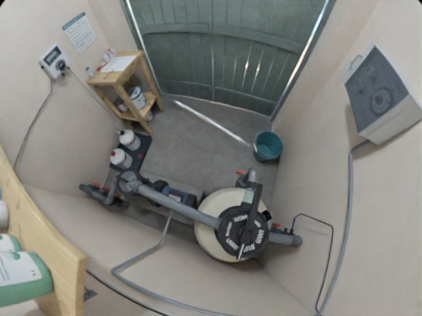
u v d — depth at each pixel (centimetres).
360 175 43.2
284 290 60.8
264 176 154.6
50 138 72.4
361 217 36.7
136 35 100.0
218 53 113.9
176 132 171.8
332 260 42.6
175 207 65.2
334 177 61.5
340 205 51.4
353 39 41.0
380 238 24.5
